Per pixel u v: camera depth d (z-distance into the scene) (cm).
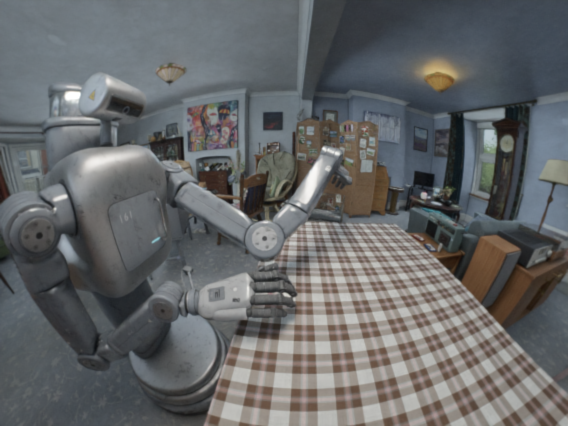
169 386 40.3
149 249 41.1
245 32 124.8
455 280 45.5
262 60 194.9
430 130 330.1
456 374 16.2
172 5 60.7
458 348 21.7
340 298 47.3
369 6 70.9
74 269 24.7
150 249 41.5
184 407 39.8
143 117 353.3
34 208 10.8
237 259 189.4
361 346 31.3
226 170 363.1
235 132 337.8
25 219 9.2
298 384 24.0
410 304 40.8
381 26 92.9
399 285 49.7
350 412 16.9
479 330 23.0
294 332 36.8
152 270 43.8
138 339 28.2
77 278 25.6
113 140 41.2
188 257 186.3
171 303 30.4
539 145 72.2
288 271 60.7
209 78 235.8
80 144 27.5
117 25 54.7
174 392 39.1
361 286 51.6
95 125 31.3
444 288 43.4
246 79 260.6
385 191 320.3
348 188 311.9
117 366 51.3
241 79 258.6
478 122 213.6
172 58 145.5
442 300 38.7
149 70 154.0
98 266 25.2
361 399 19.1
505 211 123.2
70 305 18.4
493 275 45.4
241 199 180.3
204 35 117.0
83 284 27.0
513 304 37.1
